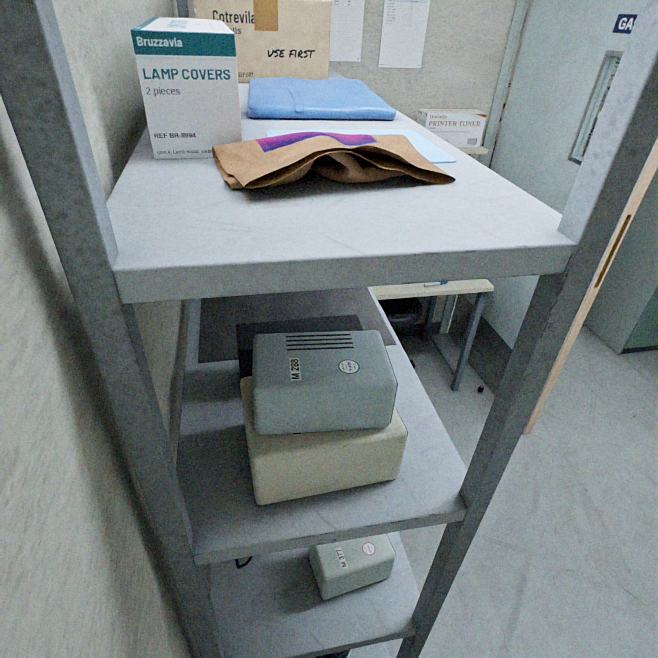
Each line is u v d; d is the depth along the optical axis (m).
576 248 0.359
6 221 0.254
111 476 0.398
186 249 0.326
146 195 0.410
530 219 0.396
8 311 0.248
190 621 0.626
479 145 2.189
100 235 0.282
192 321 0.905
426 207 0.410
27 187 0.284
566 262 0.368
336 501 0.590
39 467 0.268
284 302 0.970
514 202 0.429
